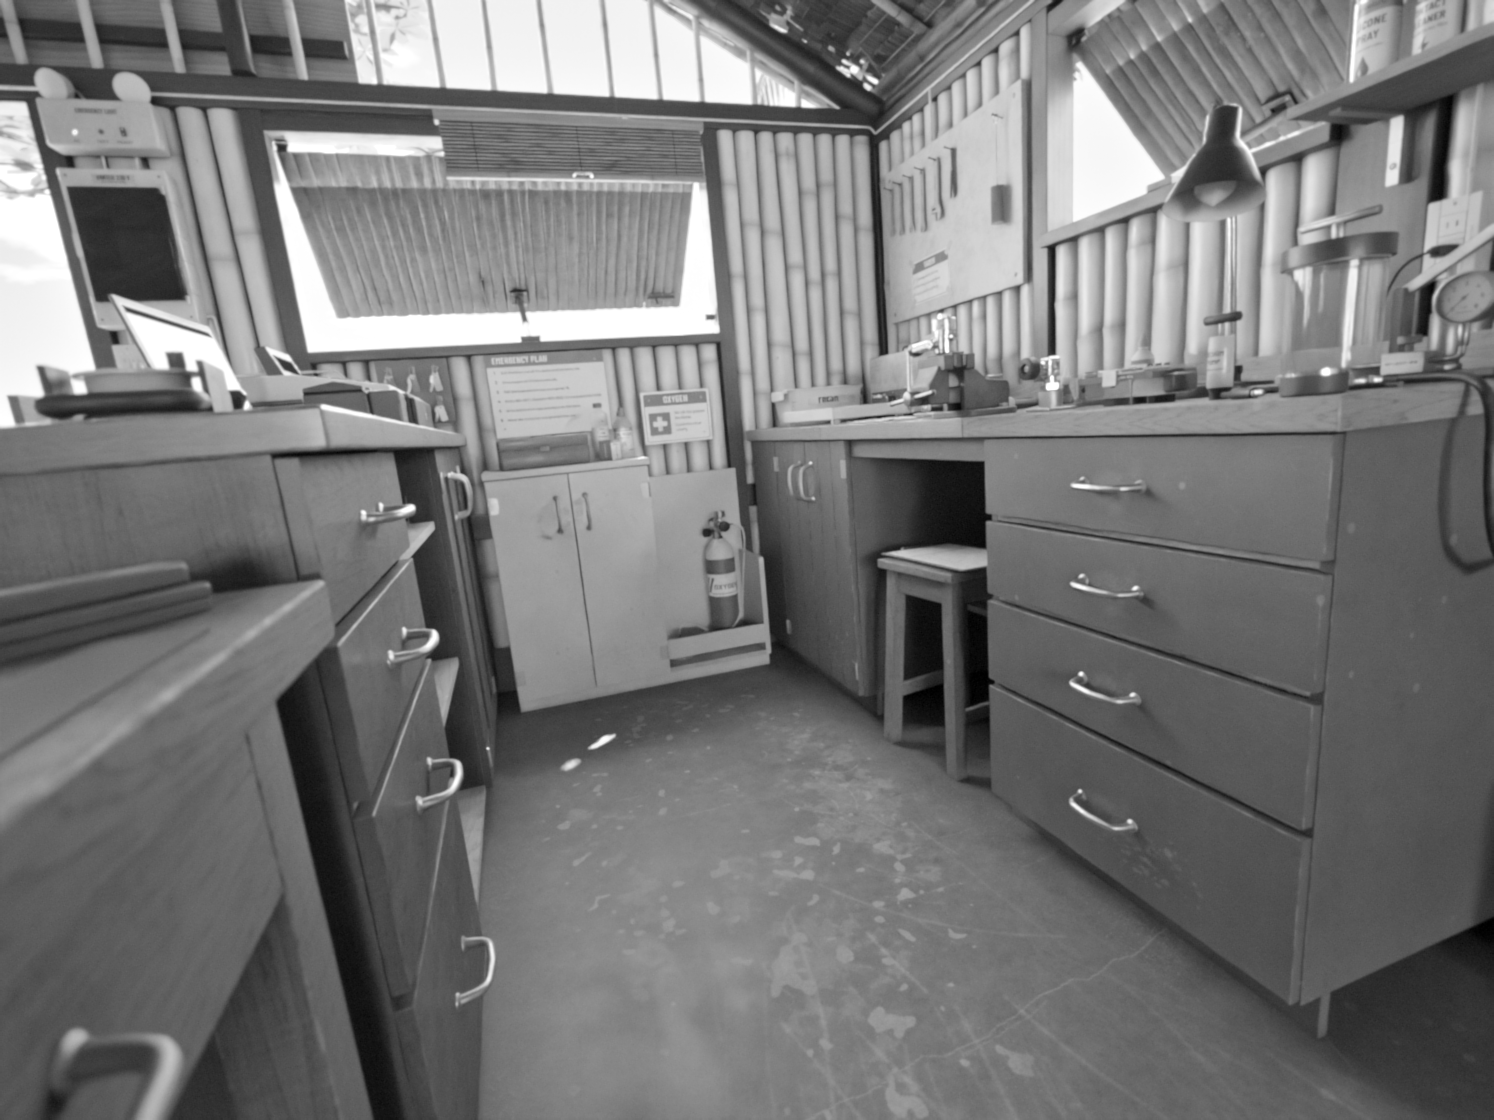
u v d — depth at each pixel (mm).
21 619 366
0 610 358
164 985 320
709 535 2650
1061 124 1940
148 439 524
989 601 1448
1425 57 997
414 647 963
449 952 882
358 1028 654
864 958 1199
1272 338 1458
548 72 2381
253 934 414
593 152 2390
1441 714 951
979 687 2297
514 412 2476
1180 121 1888
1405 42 1180
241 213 2161
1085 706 1232
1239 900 1000
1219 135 1170
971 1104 933
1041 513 1266
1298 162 1384
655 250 2876
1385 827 952
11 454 501
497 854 1599
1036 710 1357
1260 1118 883
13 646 357
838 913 1312
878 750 1930
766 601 2624
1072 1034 1022
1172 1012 1043
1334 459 807
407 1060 676
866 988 1136
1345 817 920
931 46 2407
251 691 364
